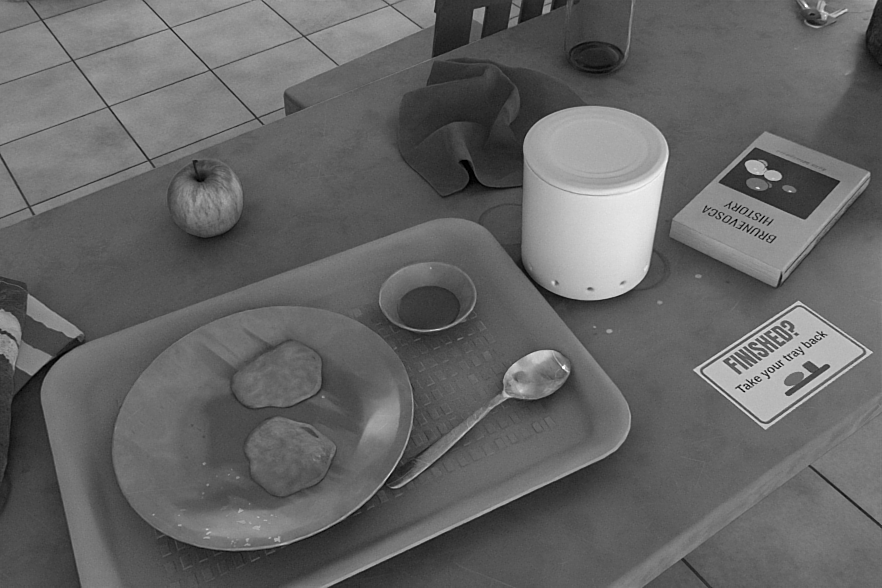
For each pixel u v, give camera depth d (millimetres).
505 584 615
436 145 951
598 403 702
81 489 661
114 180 2201
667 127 979
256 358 746
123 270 854
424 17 2705
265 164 963
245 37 2665
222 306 785
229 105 2413
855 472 1537
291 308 767
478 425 703
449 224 846
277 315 764
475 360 749
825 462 1553
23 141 2334
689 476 669
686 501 655
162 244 878
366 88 1059
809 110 990
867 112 982
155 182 949
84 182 2200
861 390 719
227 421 707
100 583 606
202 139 2307
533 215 762
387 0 2790
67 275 853
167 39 2676
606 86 1040
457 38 1201
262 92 2451
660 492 661
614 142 749
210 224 853
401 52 1714
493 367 743
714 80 1039
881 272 810
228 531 625
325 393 723
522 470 671
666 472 673
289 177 945
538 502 659
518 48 1108
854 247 834
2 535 659
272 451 681
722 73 1049
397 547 612
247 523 634
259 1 2820
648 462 679
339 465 674
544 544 635
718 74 1048
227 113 2386
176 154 2266
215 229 861
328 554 630
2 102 2469
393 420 685
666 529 640
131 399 705
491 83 990
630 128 761
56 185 2196
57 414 706
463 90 979
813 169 882
